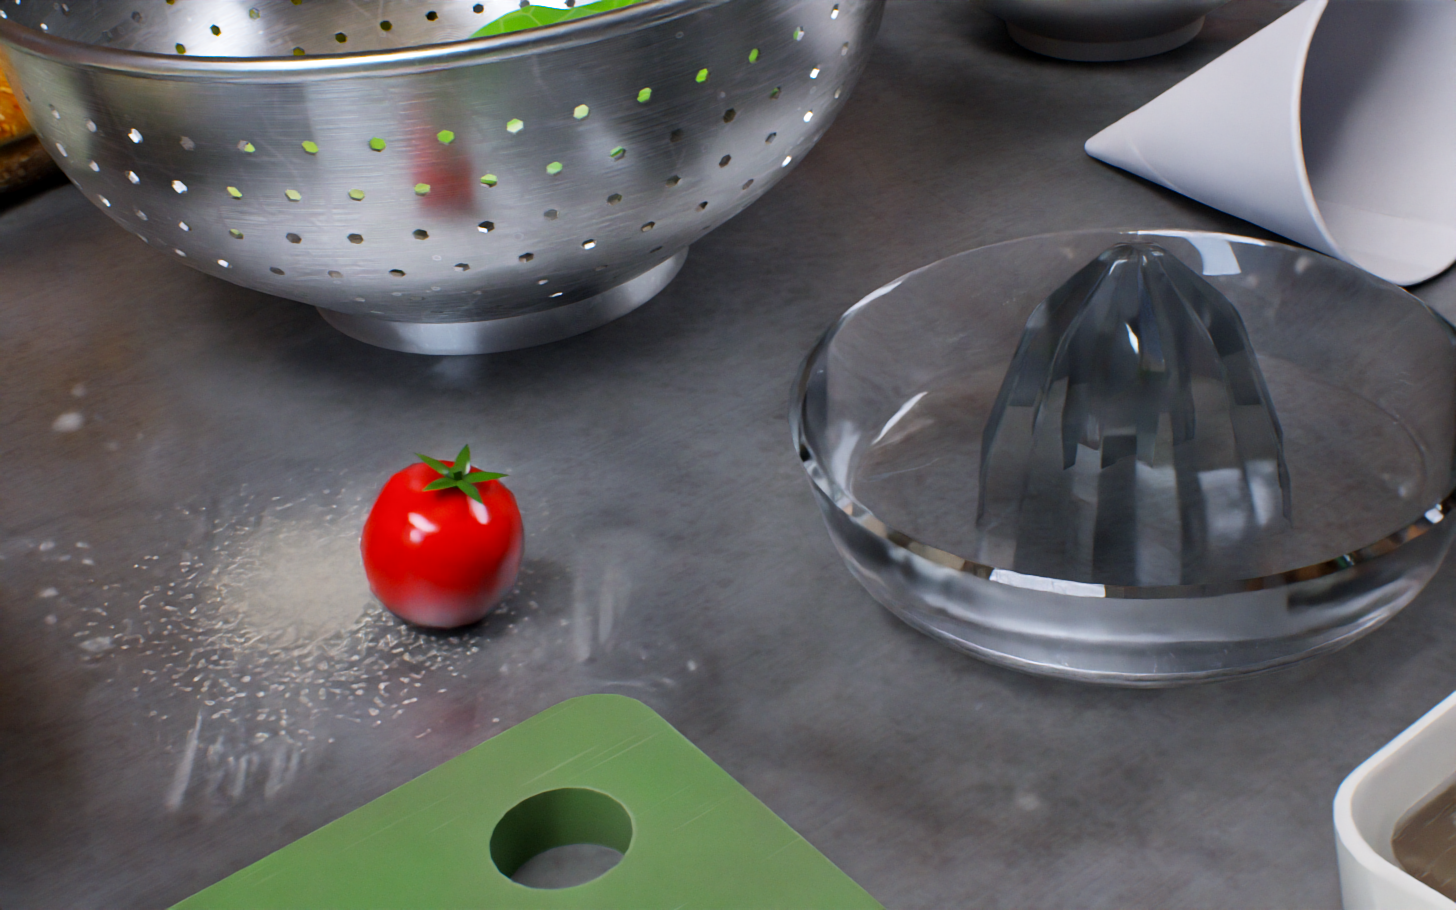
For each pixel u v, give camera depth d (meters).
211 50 0.520
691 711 0.351
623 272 0.434
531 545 0.396
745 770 0.337
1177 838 0.315
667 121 0.388
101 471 0.434
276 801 0.341
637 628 0.372
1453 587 0.360
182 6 0.517
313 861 0.311
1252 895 0.304
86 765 0.354
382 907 0.302
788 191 0.515
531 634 0.373
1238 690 0.342
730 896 0.297
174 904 0.323
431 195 0.383
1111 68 0.560
